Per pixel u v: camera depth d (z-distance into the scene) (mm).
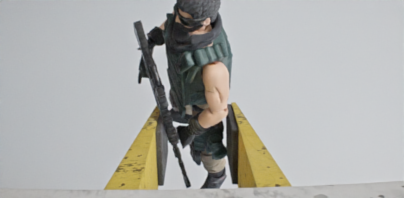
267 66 644
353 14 678
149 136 147
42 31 672
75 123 614
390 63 645
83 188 579
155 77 152
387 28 669
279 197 58
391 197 57
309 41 660
